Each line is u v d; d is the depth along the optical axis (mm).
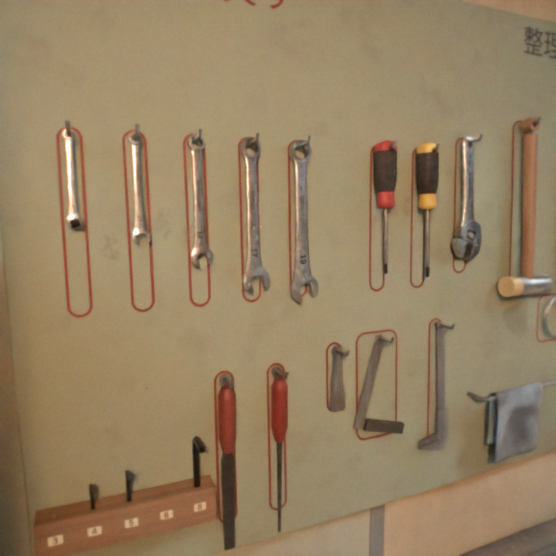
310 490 724
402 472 794
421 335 783
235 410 639
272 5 629
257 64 629
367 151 709
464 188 766
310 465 720
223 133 619
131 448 609
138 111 575
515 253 852
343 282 714
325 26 663
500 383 868
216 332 640
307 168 672
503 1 819
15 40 516
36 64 526
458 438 838
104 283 578
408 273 760
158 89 582
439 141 760
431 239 772
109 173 568
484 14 775
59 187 548
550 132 862
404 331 768
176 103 592
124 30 560
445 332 803
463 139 762
